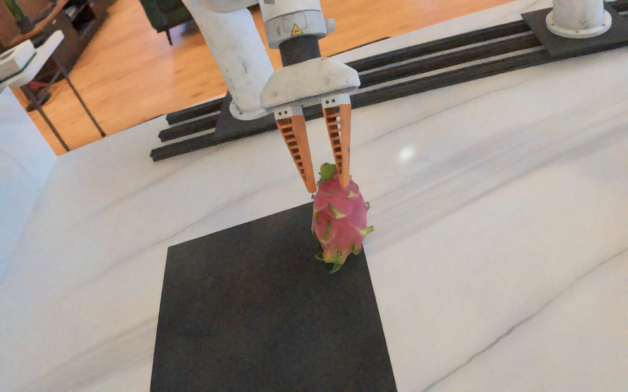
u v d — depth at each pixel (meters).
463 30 1.028
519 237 0.608
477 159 0.734
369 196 0.749
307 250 0.704
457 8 3.020
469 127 0.792
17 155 1.051
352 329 0.587
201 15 0.845
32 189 1.074
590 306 0.508
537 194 0.648
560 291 0.535
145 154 1.057
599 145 0.673
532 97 0.798
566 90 0.784
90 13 5.241
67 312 0.766
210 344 0.634
